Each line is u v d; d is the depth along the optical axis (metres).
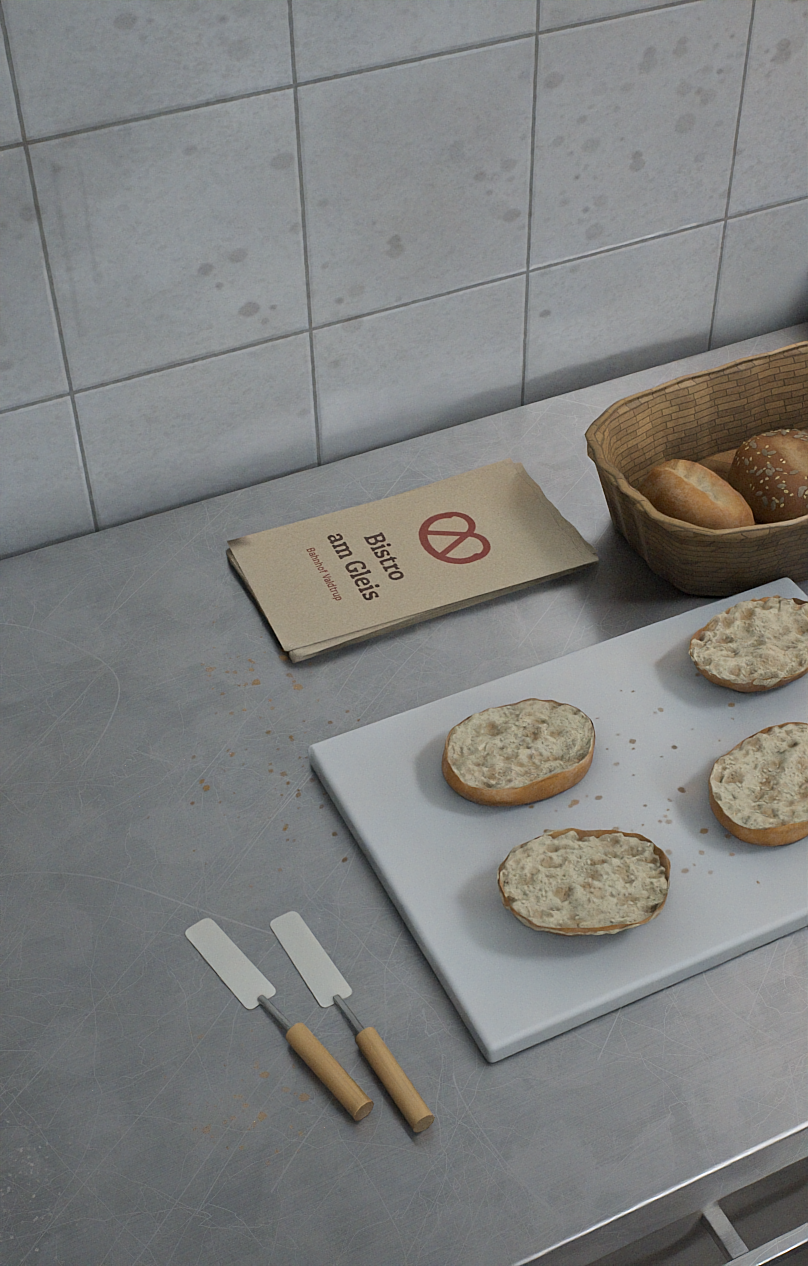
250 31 1.115
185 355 1.254
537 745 1.064
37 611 1.229
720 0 1.272
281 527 1.284
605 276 1.394
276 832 1.064
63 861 1.048
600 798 1.057
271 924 1.006
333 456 1.383
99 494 1.299
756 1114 0.906
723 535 1.160
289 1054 0.939
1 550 1.290
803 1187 0.999
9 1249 0.854
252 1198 0.873
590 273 1.385
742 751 1.058
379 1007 0.962
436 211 1.275
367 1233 0.858
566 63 1.244
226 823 1.070
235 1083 0.926
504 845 1.029
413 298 1.318
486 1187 0.876
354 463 1.362
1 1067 0.936
